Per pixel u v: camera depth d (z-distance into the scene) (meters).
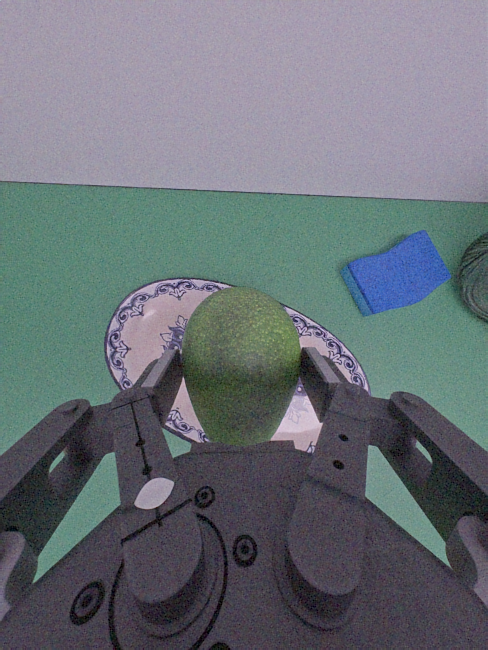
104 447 0.082
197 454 0.063
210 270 0.279
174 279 0.248
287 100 0.181
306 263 0.280
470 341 0.271
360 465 0.053
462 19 0.133
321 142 0.215
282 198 0.288
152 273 0.278
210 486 0.054
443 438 0.066
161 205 0.287
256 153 0.231
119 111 0.195
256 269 0.279
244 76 0.166
